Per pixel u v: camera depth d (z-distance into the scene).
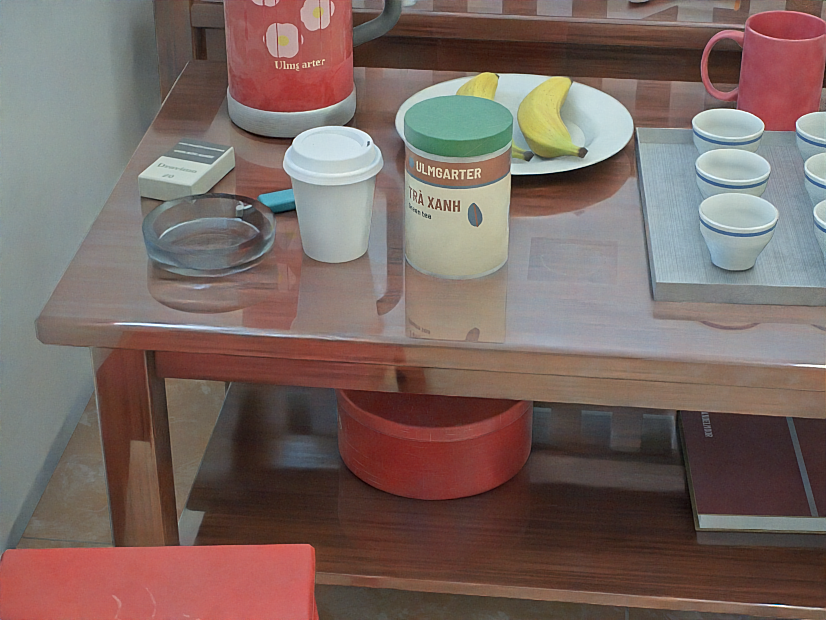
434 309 1.362
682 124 1.671
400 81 1.761
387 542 1.568
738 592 1.508
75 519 1.851
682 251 1.442
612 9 1.985
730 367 1.301
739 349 1.311
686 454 1.685
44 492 1.892
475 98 1.407
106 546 1.811
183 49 2.031
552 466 1.671
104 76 2.037
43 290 1.851
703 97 1.728
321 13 1.580
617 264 1.427
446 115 1.377
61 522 1.846
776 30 1.680
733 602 1.498
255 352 1.341
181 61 2.040
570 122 1.661
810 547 1.563
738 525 1.581
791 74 1.620
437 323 1.343
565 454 1.688
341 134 1.422
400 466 1.608
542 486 1.642
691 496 1.626
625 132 1.604
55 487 1.901
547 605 1.730
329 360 1.340
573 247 1.452
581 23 1.962
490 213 1.381
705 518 1.579
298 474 1.658
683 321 1.347
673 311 1.360
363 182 1.390
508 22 1.971
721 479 1.620
